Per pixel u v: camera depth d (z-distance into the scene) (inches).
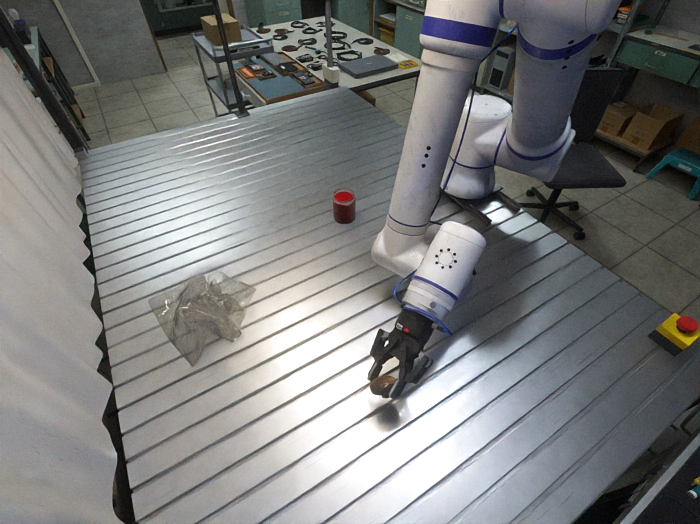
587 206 101.59
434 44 23.40
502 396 31.65
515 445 28.51
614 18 105.27
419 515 25.43
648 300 38.05
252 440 28.80
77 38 145.32
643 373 32.54
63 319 29.32
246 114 66.10
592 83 79.79
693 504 29.47
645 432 29.12
